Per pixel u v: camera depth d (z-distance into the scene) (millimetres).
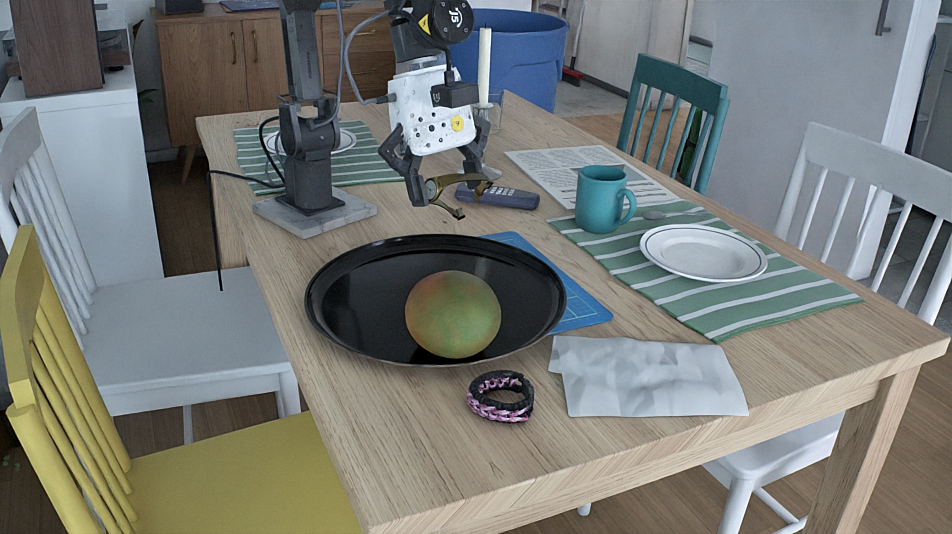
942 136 3259
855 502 1129
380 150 915
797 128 2815
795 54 2759
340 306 1020
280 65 3323
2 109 1838
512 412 800
